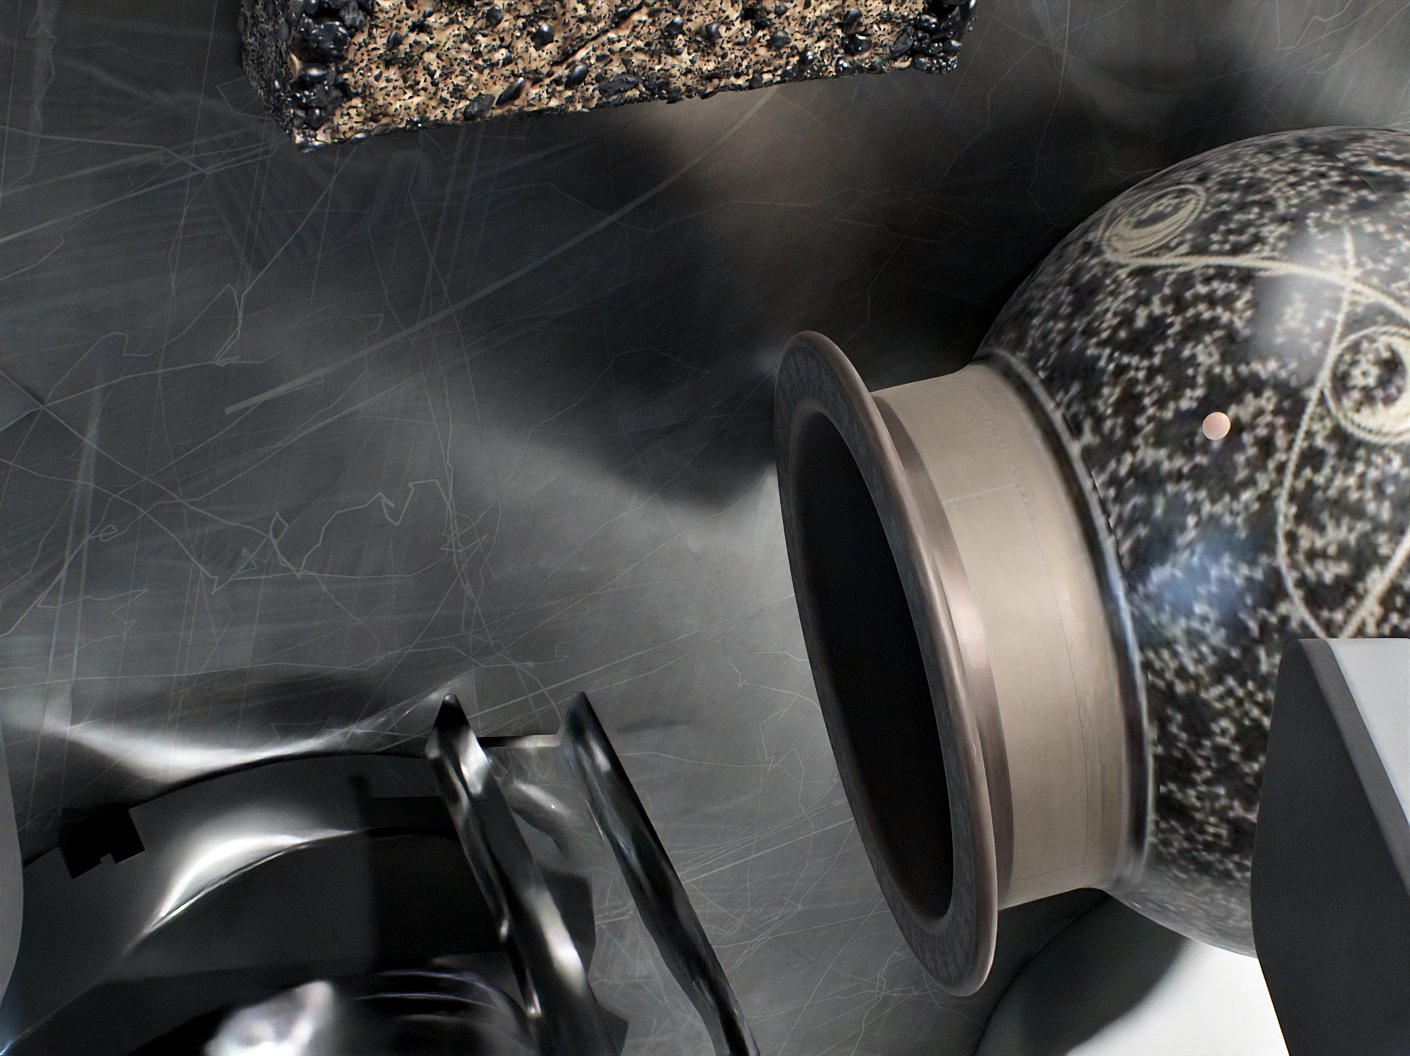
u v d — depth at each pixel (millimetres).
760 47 328
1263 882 153
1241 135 420
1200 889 364
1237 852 353
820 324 403
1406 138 371
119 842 408
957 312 417
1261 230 353
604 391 390
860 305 405
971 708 335
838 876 522
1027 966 560
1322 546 333
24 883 399
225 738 403
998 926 570
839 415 360
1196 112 411
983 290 416
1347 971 134
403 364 366
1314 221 351
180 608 378
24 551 356
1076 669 348
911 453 358
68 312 331
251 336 349
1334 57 418
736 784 481
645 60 320
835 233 390
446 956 424
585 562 416
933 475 354
